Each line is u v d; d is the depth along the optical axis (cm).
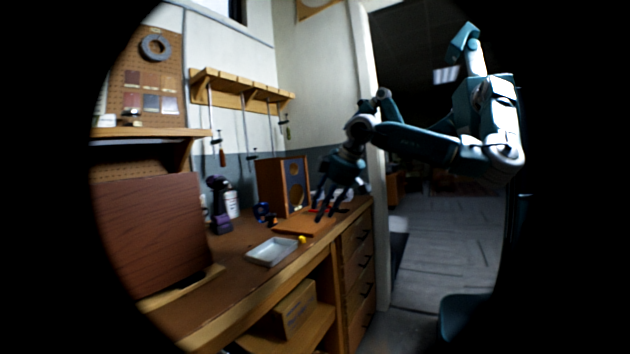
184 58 94.4
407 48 293.9
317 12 131.9
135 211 35.1
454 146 37.5
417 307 125.4
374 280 120.6
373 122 43.7
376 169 121.9
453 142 37.6
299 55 145.3
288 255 57.0
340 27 125.3
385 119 490.5
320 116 141.1
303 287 77.9
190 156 97.4
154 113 82.2
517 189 65.7
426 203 372.0
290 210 96.1
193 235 45.1
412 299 134.4
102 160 64.0
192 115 100.4
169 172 87.2
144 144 78.5
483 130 45.6
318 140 144.1
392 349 95.7
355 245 94.9
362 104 107.7
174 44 88.9
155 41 79.3
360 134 44.3
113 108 67.5
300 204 102.5
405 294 141.2
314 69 139.7
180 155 83.4
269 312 67.4
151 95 80.8
